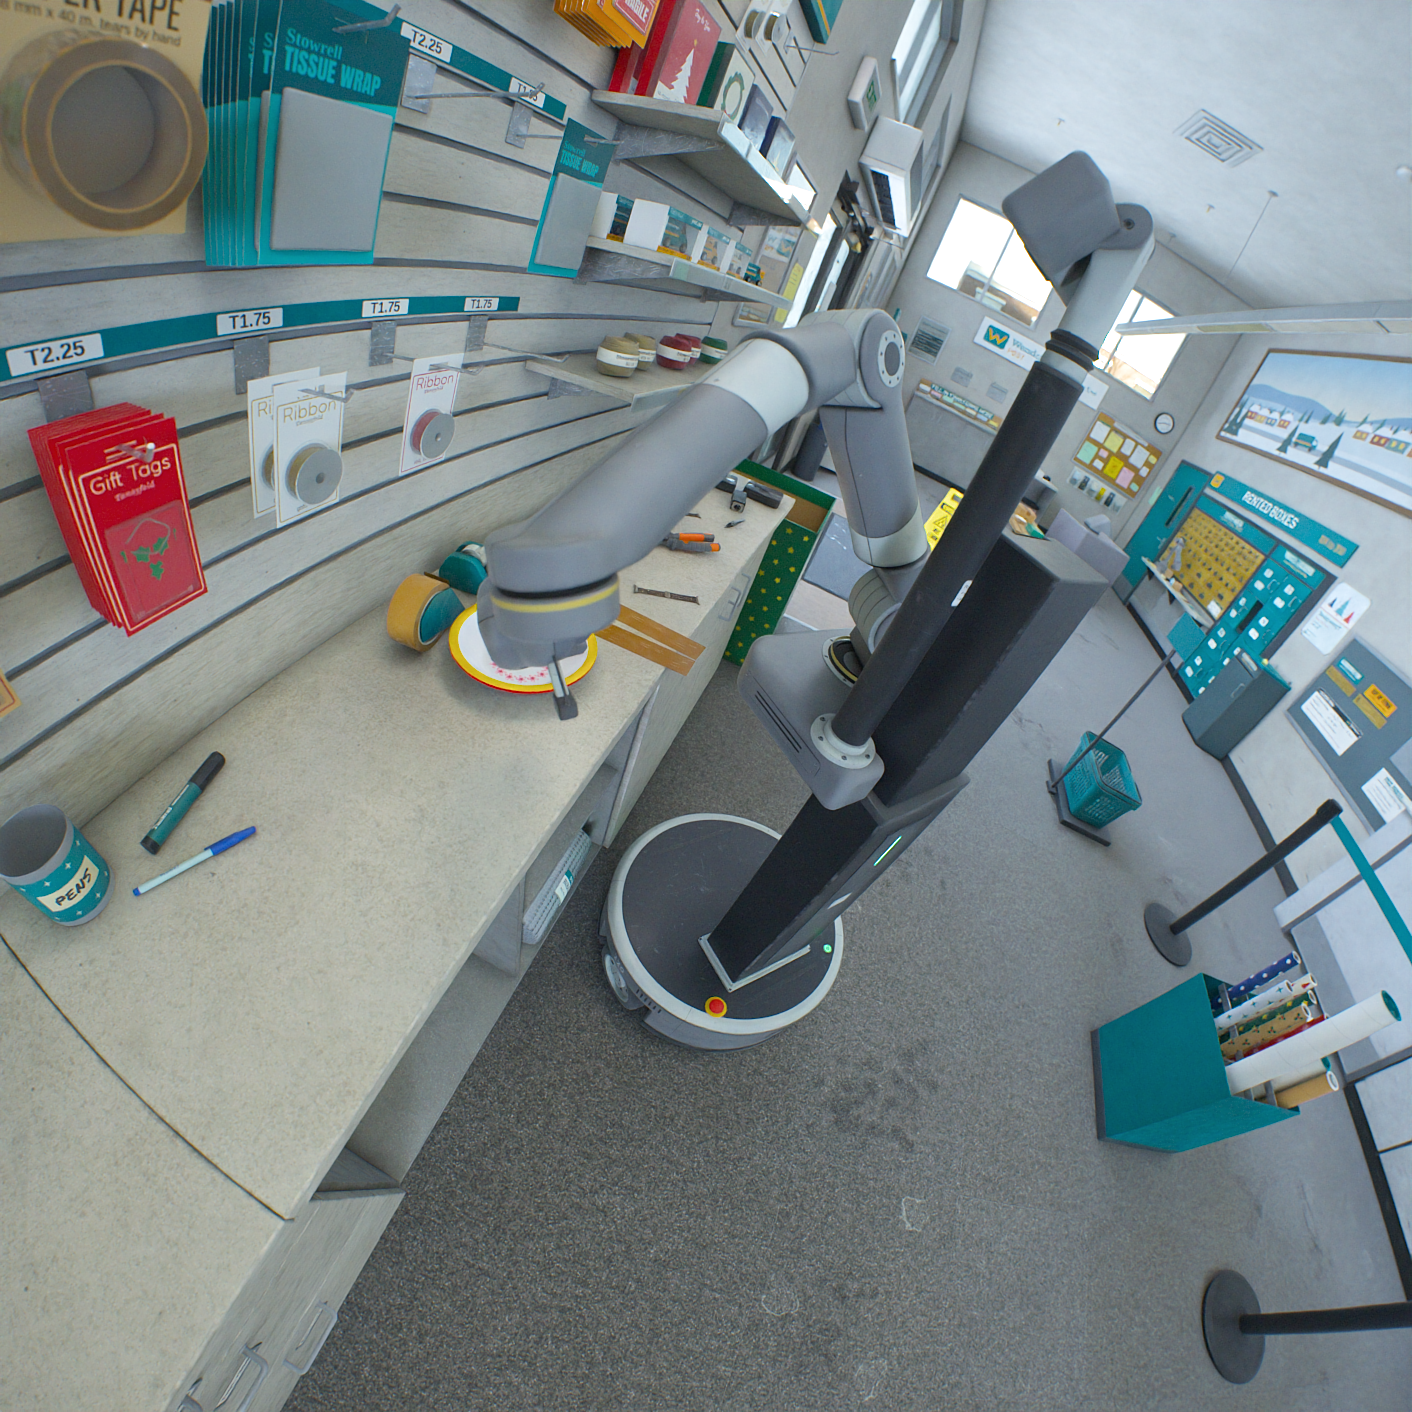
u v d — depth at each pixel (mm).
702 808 1826
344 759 586
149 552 300
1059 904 1994
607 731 770
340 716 626
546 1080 1067
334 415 441
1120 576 6718
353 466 605
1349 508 3015
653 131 649
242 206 252
